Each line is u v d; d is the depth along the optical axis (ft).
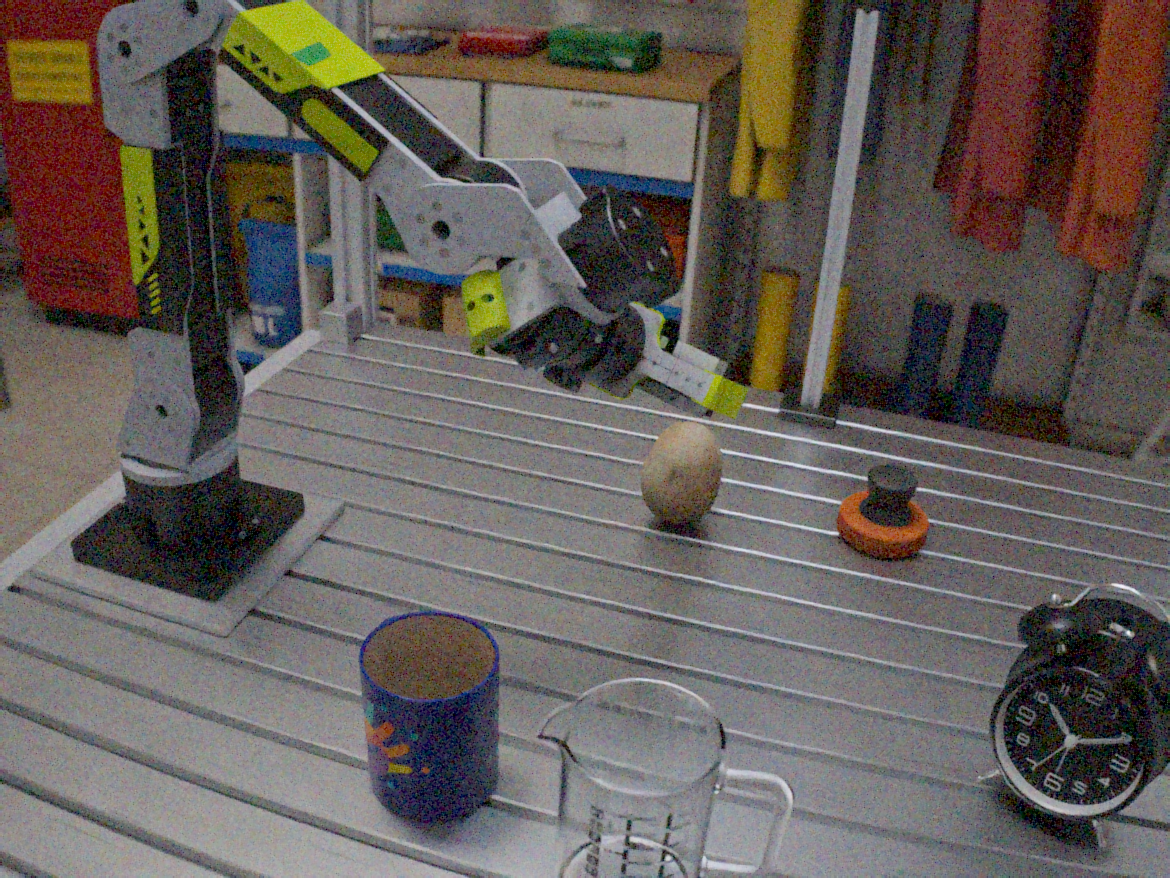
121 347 9.853
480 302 2.064
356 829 2.017
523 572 2.791
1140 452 7.748
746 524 3.041
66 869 1.852
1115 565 2.922
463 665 2.151
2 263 11.546
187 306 2.365
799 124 7.419
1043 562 2.926
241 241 9.425
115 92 2.138
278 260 8.767
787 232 8.872
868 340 9.095
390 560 2.806
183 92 2.178
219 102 7.932
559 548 2.897
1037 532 3.064
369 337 4.065
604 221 1.919
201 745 2.174
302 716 2.276
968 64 7.019
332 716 2.283
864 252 8.753
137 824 1.969
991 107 6.042
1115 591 2.821
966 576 2.854
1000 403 8.891
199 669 2.383
